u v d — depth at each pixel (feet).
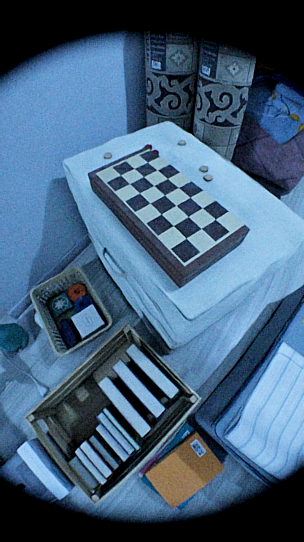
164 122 2.743
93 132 2.759
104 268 3.810
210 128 2.855
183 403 2.626
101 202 1.992
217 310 1.714
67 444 2.363
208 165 2.258
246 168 4.699
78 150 2.730
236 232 1.563
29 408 2.802
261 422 1.861
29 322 3.376
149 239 1.548
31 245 2.937
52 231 3.142
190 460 2.309
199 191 1.759
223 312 2.134
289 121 3.278
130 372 2.232
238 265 1.678
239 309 3.430
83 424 2.669
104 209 1.949
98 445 2.066
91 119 2.606
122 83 2.640
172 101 2.728
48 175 2.563
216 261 1.653
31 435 2.641
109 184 1.813
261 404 1.948
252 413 1.904
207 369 3.030
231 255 1.720
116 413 2.295
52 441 2.304
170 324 1.805
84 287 3.578
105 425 2.083
